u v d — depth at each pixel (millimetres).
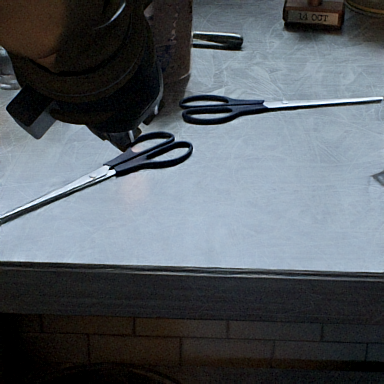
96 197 728
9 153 784
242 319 675
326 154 789
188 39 892
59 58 376
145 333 1632
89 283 663
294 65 939
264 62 944
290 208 719
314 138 813
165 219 704
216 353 1649
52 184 743
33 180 748
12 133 813
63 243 676
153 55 457
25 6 324
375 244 680
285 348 1638
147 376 1272
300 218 707
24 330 1638
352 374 1609
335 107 863
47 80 410
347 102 867
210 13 1054
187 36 889
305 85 901
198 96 871
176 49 883
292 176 759
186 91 887
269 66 937
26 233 686
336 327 1612
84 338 1642
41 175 755
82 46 385
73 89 410
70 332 1637
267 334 1624
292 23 1022
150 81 453
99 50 392
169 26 867
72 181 741
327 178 757
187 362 1661
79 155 783
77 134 813
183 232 690
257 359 1652
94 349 1653
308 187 745
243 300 666
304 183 750
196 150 792
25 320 1627
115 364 1282
